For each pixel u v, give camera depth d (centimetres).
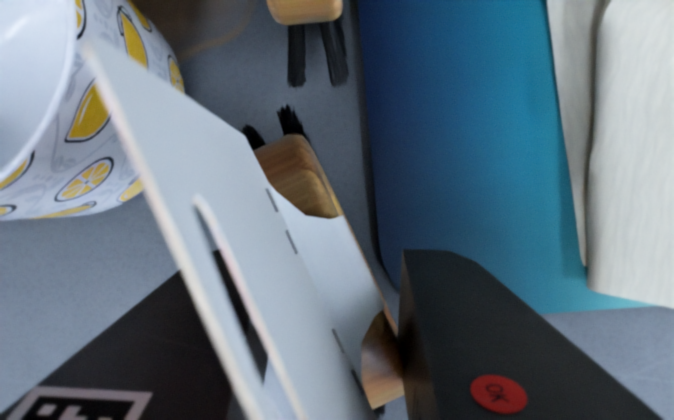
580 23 19.7
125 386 8.6
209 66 20.6
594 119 18.9
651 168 19.2
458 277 11.6
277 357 5.7
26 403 8.3
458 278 11.5
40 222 20.7
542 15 19.9
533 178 19.8
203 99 20.6
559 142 19.8
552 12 19.7
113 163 15.9
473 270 11.8
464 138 19.9
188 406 8.2
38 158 12.5
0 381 20.6
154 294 10.9
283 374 5.7
